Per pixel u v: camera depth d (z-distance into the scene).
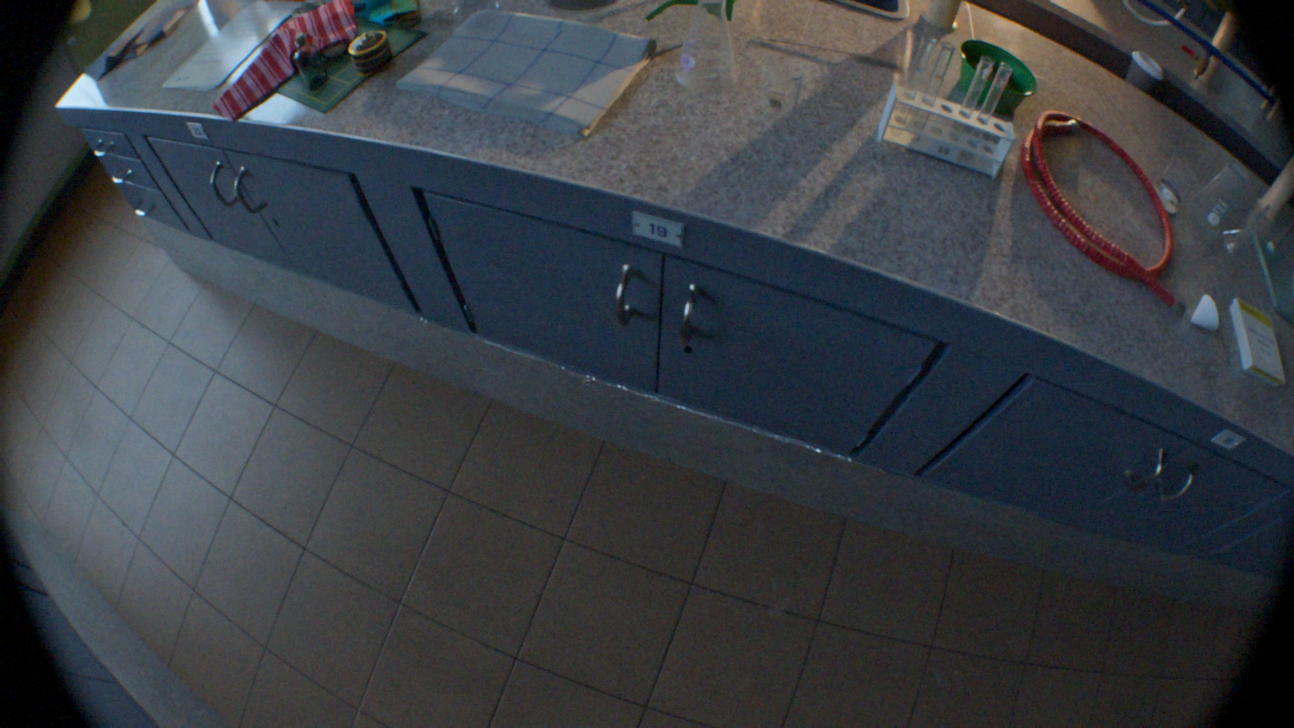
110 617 1.074
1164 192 0.712
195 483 1.365
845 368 0.864
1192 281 0.660
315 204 0.985
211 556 1.272
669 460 1.442
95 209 1.920
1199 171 0.804
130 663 0.928
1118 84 0.909
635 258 0.818
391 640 1.222
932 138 0.702
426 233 0.944
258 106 0.793
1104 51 1.092
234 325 1.614
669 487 1.422
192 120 0.818
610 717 1.165
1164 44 1.100
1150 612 1.200
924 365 0.820
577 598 1.294
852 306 0.703
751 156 0.714
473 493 1.404
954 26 0.911
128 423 1.435
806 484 1.289
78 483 1.314
